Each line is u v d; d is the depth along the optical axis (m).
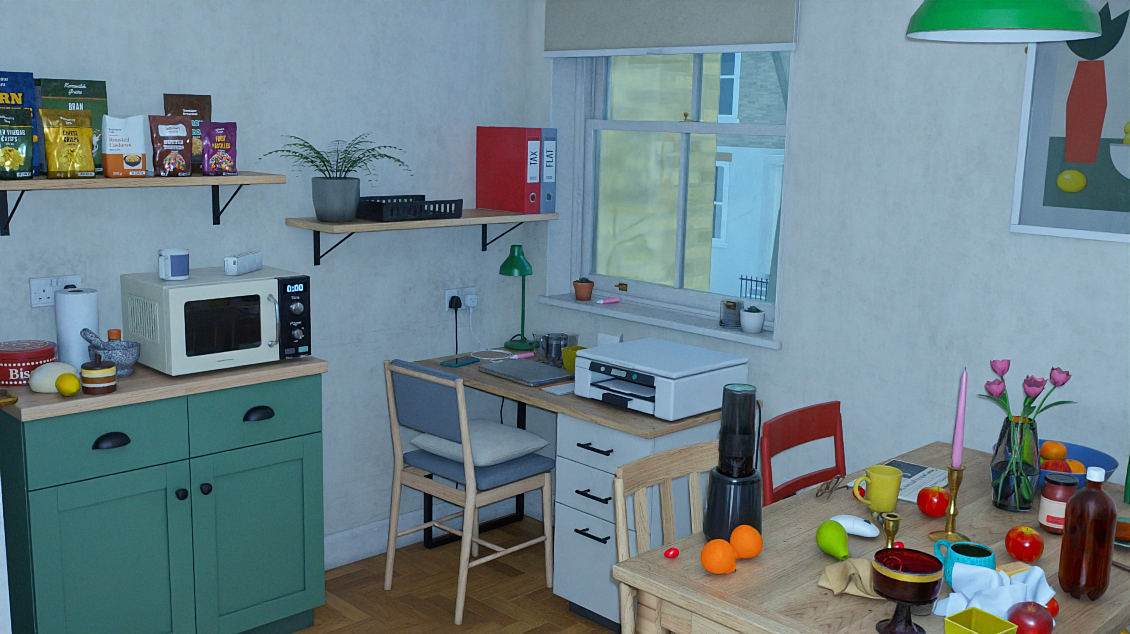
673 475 2.739
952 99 3.134
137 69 3.307
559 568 3.690
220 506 3.248
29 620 2.951
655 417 3.457
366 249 3.976
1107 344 2.903
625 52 3.963
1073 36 2.345
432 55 4.053
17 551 2.960
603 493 3.500
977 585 2.096
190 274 3.319
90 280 3.301
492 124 4.301
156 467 3.082
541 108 4.342
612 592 3.520
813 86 3.453
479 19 4.181
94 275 3.308
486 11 4.198
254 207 3.642
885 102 3.283
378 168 3.961
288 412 3.354
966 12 2.148
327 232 3.852
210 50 3.457
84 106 3.145
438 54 4.071
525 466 3.772
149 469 3.068
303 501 3.444
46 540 2.897
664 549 2.371
